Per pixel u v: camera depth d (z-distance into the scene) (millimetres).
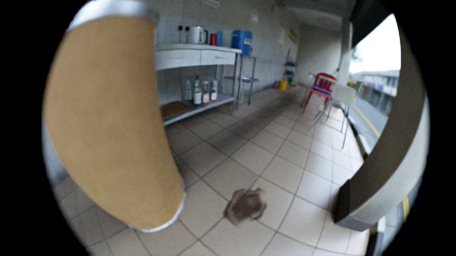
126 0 65
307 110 2162
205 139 1138
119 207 209
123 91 190
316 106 2533
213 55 957
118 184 203
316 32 3650
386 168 221
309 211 555
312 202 610
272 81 3440
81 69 65
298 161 965
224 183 751
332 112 2362
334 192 647
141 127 275
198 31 856
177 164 836
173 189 478
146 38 211
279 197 670
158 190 363
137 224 292
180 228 443
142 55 220
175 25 854
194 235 427
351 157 991
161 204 381
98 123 140
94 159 136
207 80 1579
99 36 69
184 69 1227
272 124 1509
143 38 197
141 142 279
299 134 1358
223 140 1151
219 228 484
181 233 418
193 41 895
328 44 3578
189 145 1040
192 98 1353
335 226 402
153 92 331
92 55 77
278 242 407
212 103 1251
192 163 868
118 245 171
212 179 769
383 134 330
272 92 3022
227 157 966
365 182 368
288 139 1250
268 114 1765
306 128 1508
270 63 2883
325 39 3548
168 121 882
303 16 3034
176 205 497
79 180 94
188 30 973
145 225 322
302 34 4146
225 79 1852
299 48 4609
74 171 80
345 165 890
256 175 829
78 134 92
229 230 479
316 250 303
